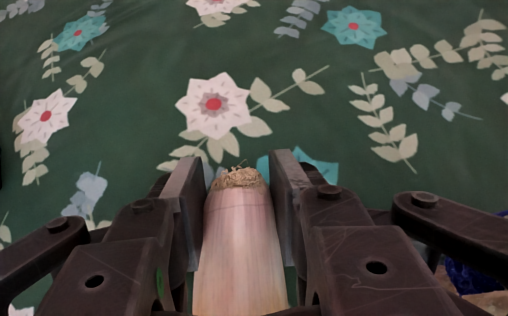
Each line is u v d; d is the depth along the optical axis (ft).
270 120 0.412
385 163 0.369
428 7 0.435
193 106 0.437
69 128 0.464
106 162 0.432
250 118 0.417
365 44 0.430
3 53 0.568
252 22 0.476
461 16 0.420
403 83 0.400
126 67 0.484
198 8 0.507
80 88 0.487
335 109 0.403
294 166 0.254
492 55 0.391
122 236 0.174
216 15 0.493
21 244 0.182
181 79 0.457
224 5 0.500
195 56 0.468
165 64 0.472
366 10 0.452
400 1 0.448
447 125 0.370
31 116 0.489
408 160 0.365
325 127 0.397
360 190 0.364
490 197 0.333
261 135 0.407
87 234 0.201
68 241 0.184
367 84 0.408
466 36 0.408
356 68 0.419
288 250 0.238
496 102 0.369
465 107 0.374
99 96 0.474
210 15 0.496
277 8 0.480
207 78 0.450
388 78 0.406
